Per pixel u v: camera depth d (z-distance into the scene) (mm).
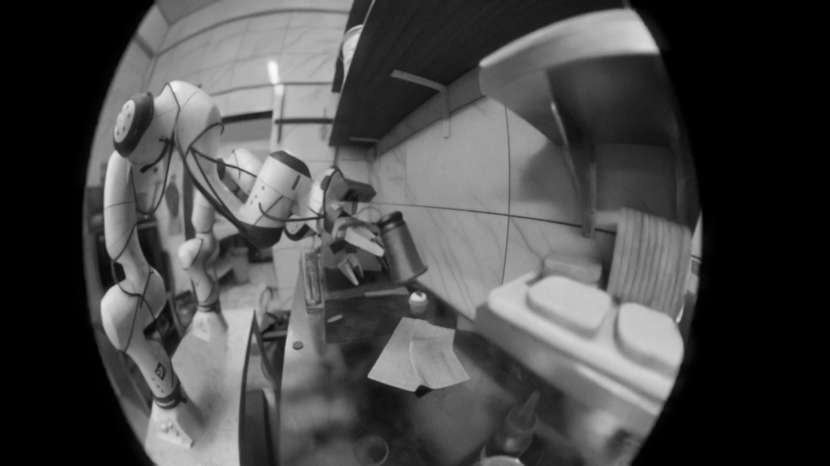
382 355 504
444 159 657
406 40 374
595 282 159
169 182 847
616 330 73
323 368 437
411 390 384
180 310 830
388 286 971
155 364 118
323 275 1007
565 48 74
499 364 422
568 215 274
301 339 538
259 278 3121
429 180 759
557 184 293
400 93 666
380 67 498
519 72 129
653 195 83
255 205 305
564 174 274
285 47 1124
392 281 335
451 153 618
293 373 399
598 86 78
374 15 288
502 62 144
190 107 167
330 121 1398
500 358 421
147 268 166
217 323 573
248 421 544
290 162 326
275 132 1249
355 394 370
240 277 2739
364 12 589
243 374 449
